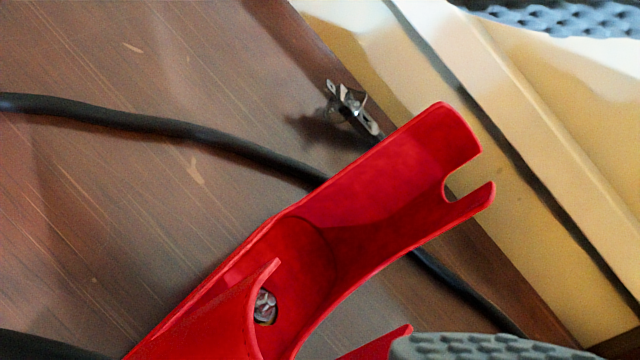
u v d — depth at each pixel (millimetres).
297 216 297
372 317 308
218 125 301
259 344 251
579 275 444
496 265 400
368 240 289
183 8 323
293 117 339
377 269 272
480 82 392
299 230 295
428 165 268
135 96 277
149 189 259
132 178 256
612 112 388
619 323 450
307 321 273
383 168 274
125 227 244
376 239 286
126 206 248
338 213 294
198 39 320
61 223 227
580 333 464
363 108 363
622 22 78
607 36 83
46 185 230
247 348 158
